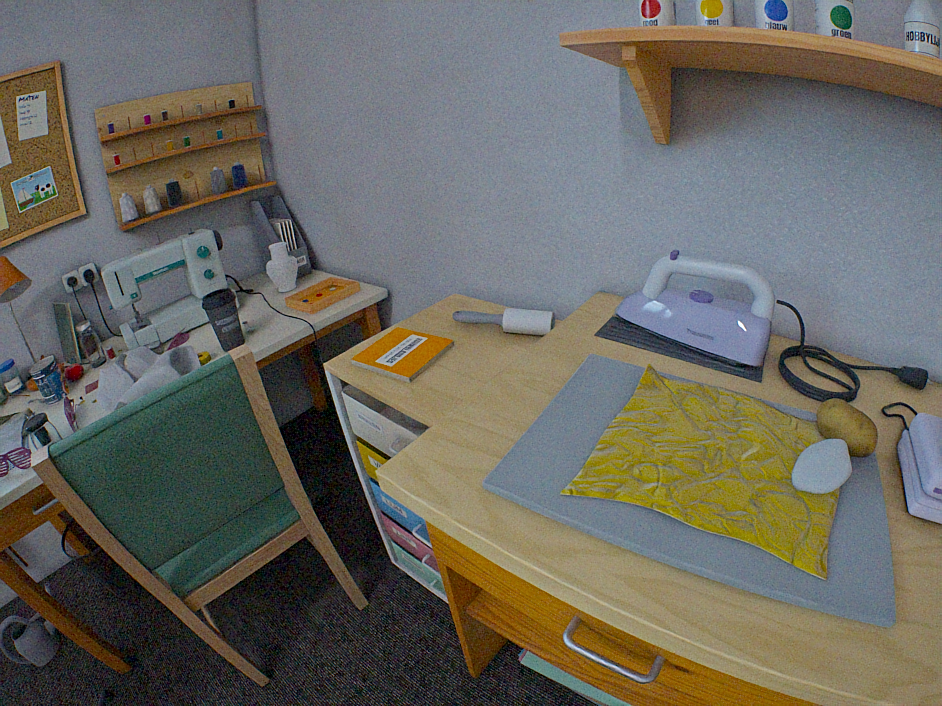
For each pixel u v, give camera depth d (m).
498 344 0.843
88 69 0.791
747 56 0.406
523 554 0.347
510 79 0.781
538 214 0.891
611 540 0.345
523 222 0.923
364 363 0.778
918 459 0.303
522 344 0.838
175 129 1.117
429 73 0.888
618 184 0.752
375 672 0.886
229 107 1.222
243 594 1.066
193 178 1.235
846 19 0.298
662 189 0.703
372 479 0.970
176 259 1.051
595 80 0.682
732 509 0.346
